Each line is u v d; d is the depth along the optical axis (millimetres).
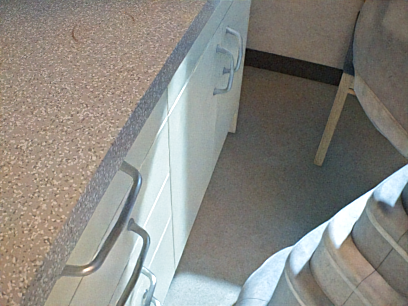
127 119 404
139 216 657
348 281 661
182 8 568
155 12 557
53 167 357
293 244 1340
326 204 1459
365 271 644
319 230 844
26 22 537
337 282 696
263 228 1380
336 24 1732
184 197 982
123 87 438
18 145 373
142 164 611
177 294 1203
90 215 366
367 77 481
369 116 492
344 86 1312
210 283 1234
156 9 564
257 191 1489
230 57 939
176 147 791
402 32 411
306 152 1634
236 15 1083
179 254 1098
